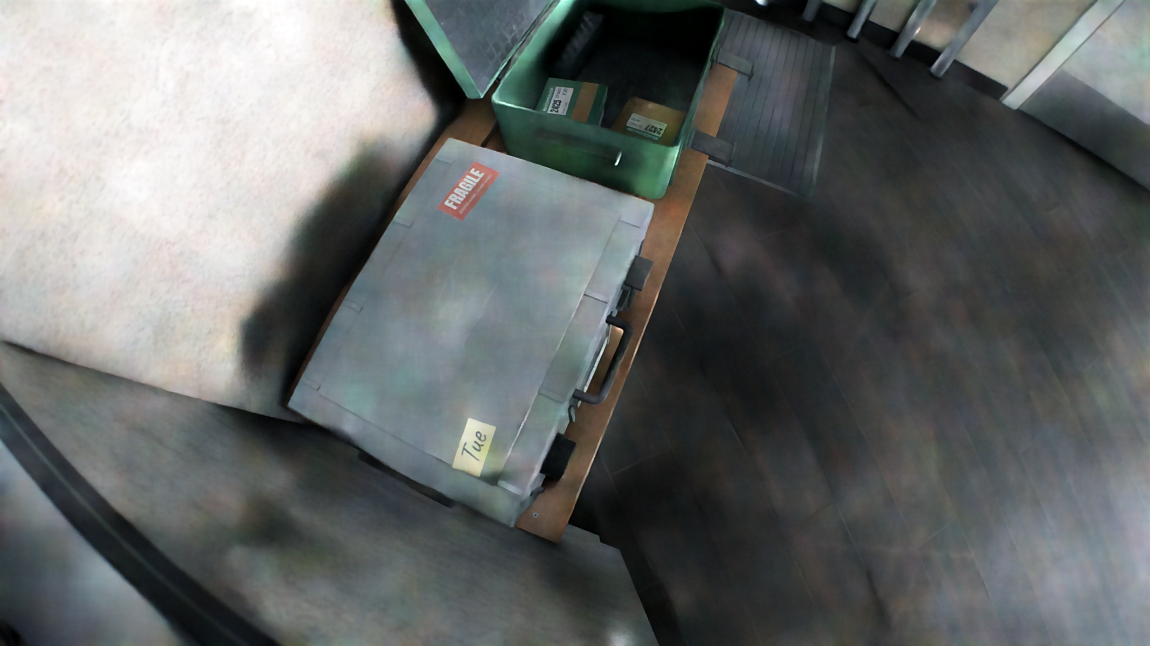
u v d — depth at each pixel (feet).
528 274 1.557
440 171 1.709
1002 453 3.239
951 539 3.010
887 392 3.442
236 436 1.286
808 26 5.010
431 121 2.391
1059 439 3.261
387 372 1.436
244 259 1.515
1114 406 3.353
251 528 0.749
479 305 1.518
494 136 2.429
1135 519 2.941
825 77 4.651
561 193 1.674
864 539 3.046
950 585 2.880
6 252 0.689
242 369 1.672
